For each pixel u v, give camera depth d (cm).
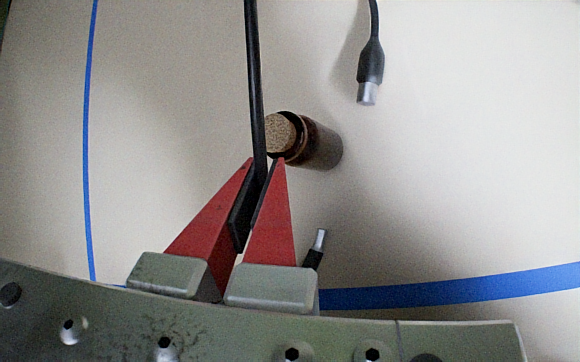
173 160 23.9
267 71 20.3
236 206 9.7
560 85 12.4
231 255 9.6
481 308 13.7
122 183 27.0
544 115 12.8
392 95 16.5
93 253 29.1
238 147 21.0
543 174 12.7
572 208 12.0
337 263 17.4
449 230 14.8
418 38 15.9
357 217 17.0
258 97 10.1
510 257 13.3
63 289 6.0
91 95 31.0
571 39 12.1
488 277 13.7
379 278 16.2
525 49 13.2
